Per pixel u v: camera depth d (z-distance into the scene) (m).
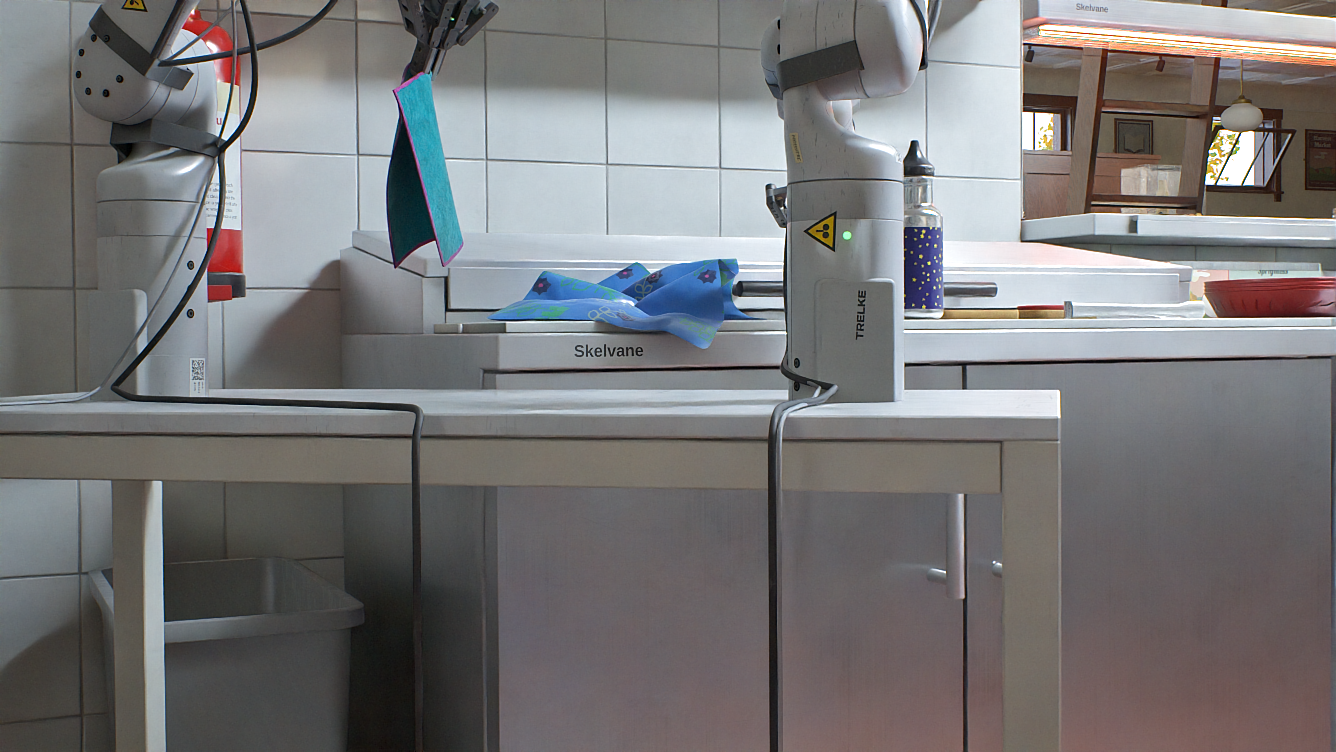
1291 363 2.226
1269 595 2.219
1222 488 2.181
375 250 2.238
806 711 1.929
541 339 1.767
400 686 2.150
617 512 1.825
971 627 2.022
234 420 1.170
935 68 2.874
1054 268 2.398
